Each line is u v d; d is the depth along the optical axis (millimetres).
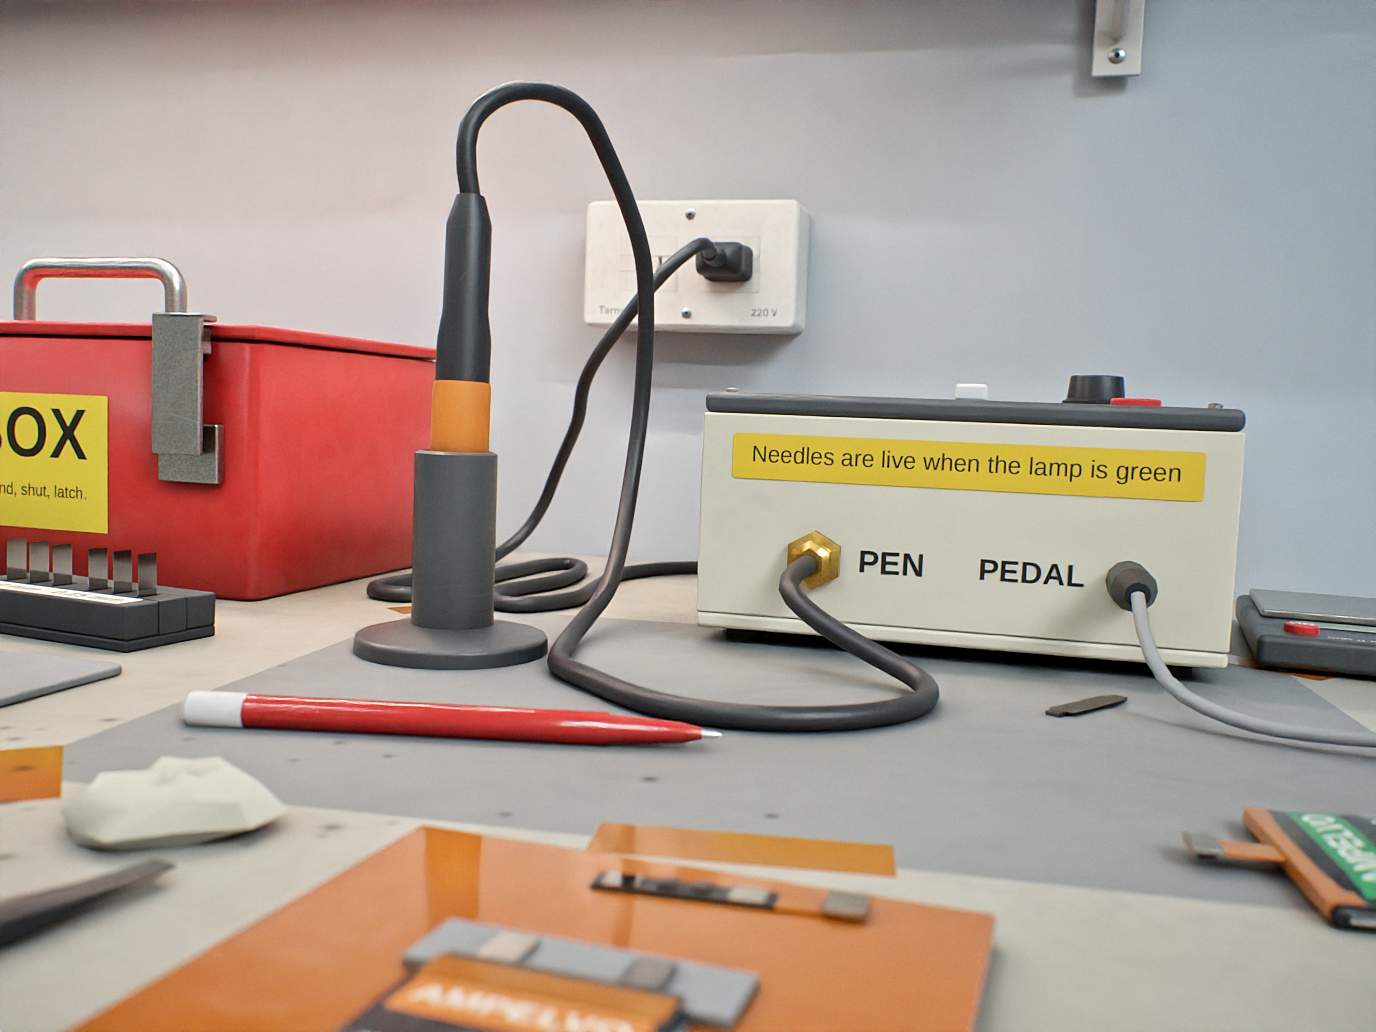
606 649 447
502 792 276
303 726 319
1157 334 652
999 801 284
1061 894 229
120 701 344
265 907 209
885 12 675
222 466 516
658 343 721
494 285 745
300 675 385
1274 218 633
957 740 337
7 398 547
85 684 363
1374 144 619
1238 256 639
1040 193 661
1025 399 671
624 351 727
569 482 742
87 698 346
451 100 744
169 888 215
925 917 202
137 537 533
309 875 224
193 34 785
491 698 365
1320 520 638
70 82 811
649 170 715
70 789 267
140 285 808
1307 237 630
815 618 408
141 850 233
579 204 728
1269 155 632
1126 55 636
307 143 770
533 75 729
